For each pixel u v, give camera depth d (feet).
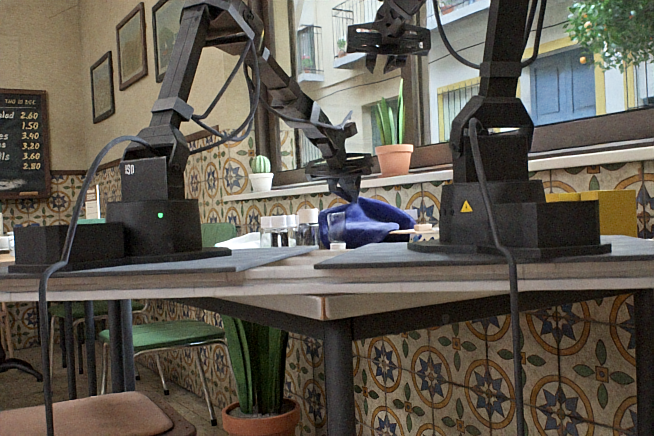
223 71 8.810
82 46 15.423
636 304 3.562
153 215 2.855
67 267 2.473
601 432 4.183
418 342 5.660
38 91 15.031
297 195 7.308
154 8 10.788
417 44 3.853
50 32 15.286
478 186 2.559
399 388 5.919
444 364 5.395
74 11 15.578
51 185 15.268
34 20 15.098
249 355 6.993
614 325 4.070
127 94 12.577
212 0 3.307
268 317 2.925
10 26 14.821
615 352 4.073
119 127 13.159
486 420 5.030
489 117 2.630
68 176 15.469
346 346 2.468
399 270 2.299
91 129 15.098
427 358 5.571
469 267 2.250
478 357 5.065
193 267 2.381
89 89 15.060
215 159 9.203
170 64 3.247
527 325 4.645
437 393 5.488
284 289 2.388
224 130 8.890
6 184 14.686
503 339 4.840
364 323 2.537
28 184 14.930
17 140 14.815
